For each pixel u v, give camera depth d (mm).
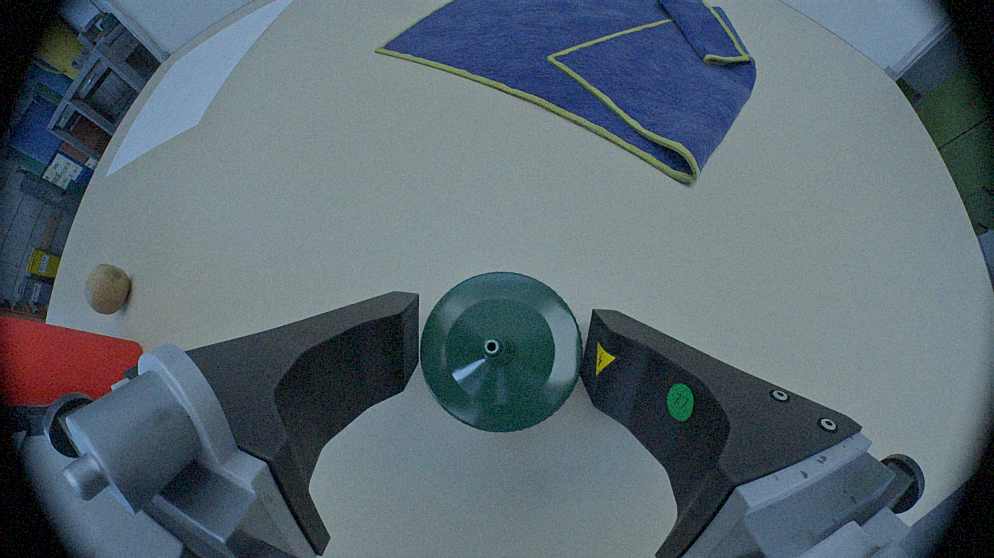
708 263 126
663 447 61
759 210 132
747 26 193
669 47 166
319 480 107
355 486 106
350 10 216
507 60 165
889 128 157
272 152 162
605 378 84
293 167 156
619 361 80
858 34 192
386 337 79
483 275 112
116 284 124
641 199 136
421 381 119
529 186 140
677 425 58
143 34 248
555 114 153
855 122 155
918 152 147
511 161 145
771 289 119
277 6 266
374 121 160
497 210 138
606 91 151
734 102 138
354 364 69
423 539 98
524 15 183
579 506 101
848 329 107
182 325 132
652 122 142
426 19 189
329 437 60
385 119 159
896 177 135
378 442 112
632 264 128
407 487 106
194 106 208
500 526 100
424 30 183
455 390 101
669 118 142
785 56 180
